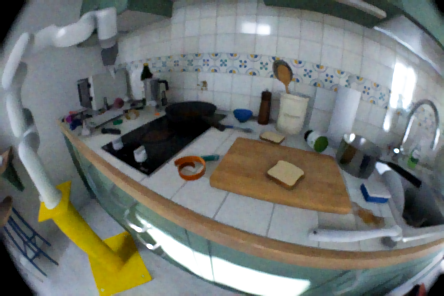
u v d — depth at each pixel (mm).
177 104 751
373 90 475
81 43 636
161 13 597
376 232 164
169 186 323
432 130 319
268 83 672
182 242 397
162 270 749
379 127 523
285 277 312
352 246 183
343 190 296
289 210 280
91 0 441
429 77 241
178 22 679
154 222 415
